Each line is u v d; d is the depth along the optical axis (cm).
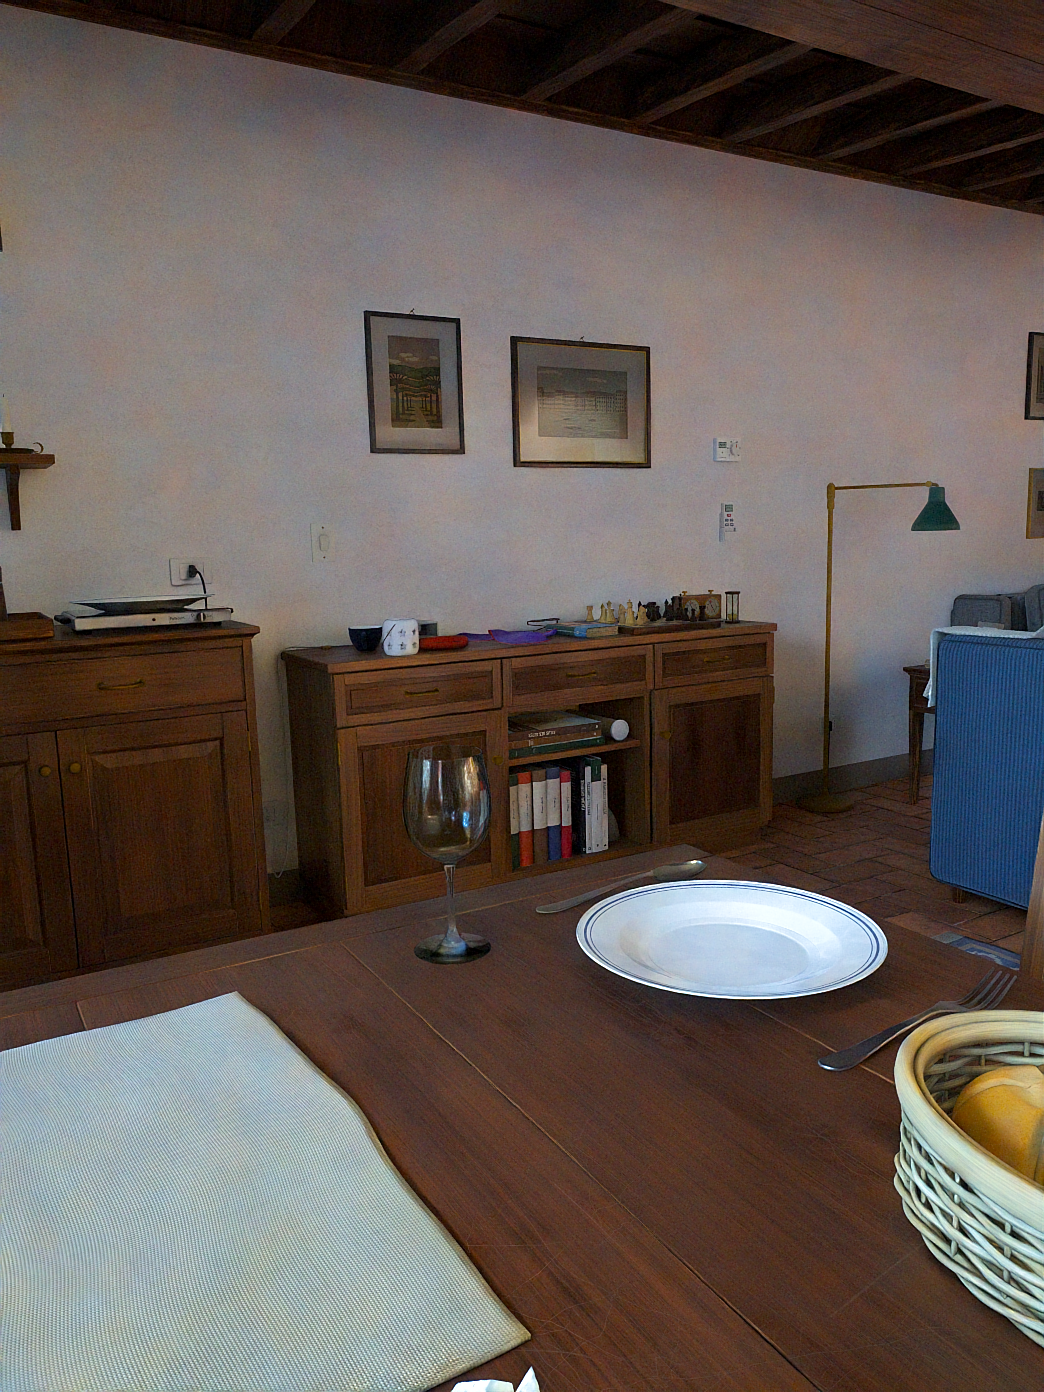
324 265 306.9
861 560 434.6
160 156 281.0
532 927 97.4
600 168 349.3
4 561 274.3
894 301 425.6
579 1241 54.3
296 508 311.7
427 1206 57.4
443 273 325.9
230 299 294.7
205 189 287.8
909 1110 53.6
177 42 279.7
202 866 262.7
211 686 258.1
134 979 88.3
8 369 269.2
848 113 373.7
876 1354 46.4
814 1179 58.9
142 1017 81.2
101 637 242.0
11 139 263.3
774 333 395.9
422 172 318.4
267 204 296.6
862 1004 80.1
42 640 237.8
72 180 271.2
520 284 339.7
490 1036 76.6
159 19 274.1
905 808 415.1
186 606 273.0
